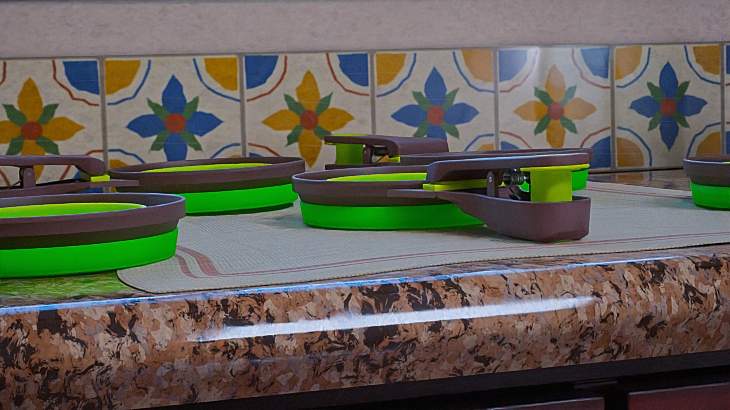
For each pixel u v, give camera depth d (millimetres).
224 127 1092
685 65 1216
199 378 558
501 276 604
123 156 1069
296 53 1106
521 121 1170
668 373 1122
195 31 1084
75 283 608
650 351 627
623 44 1196
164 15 1076
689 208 852
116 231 635
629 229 744
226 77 1090
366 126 1128
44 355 536
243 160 1000
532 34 1173
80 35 1057
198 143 1086
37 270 625
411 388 635
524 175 731
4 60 1037
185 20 1081
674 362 677
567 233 689
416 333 582
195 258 674
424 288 591
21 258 623
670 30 1214
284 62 1104
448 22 1149
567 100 1182
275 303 570
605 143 1196
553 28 1179
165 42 1078
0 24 1039
